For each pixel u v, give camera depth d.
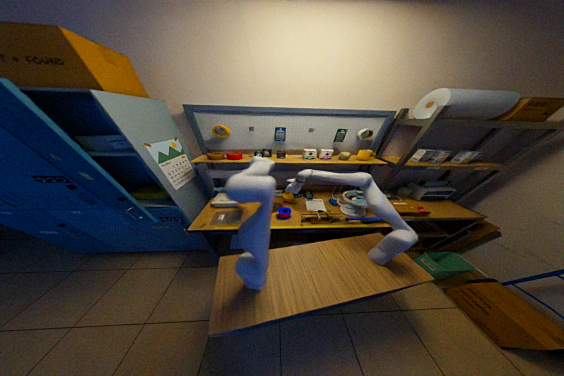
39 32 0.456
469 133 1.102
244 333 0.967
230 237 1.530
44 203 0.889
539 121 0.831
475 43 0.745
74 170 0.656
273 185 0.326
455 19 0.683
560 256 0.965
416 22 0.684
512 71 0.836
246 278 0.529
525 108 0.771
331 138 1.051
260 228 0.370
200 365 0.839
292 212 1.100
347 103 0.920
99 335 0.941
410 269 0.749
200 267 1.381
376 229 1.051
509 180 1.174
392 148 1.168
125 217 1.024
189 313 1.057
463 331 1.003
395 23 0.684
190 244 1.366
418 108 0.869
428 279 0.704
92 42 0.540
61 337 0.929
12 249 1.511
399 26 0.691
